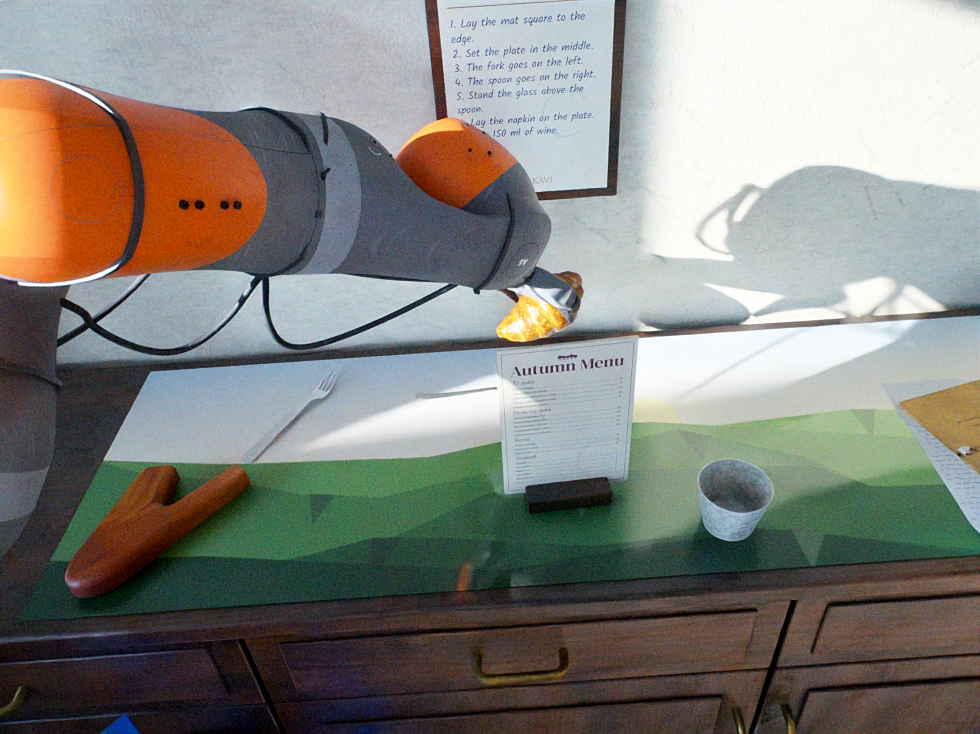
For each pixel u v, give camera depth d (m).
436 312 1.150
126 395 1.102
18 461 0.475
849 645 0.879
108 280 1.091
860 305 1.179
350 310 1.141
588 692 0.925
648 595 0.786
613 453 0.865
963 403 0.987
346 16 0.889
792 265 1.128
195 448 1.000
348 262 0.640
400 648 0.841
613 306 1.159
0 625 0.795
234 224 0.511
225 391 1.095
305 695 0.899
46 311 0.530
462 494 0.909
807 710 0.968
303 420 1.034
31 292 0.518
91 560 0.819
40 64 0.906
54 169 0.412
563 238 1.083
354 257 0.636
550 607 0.787
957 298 1.179
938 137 1.015
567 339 1.158
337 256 0.621
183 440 1.014
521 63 0.917
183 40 0.897
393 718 0.942
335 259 0.624
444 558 0.834
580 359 0.776
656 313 1.170
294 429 1.020
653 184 1.038
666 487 0.901
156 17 0.880
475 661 0.848
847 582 0.787
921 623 0.858
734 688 0.935
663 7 0.899
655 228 1.079
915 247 1.119
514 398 0.799
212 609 0.797
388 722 0.939
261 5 0.877
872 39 0.932
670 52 0.931
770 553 0.817
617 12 0.887
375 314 1.148
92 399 1.098
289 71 0.924
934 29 0.929
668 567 0.809
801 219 1.081
